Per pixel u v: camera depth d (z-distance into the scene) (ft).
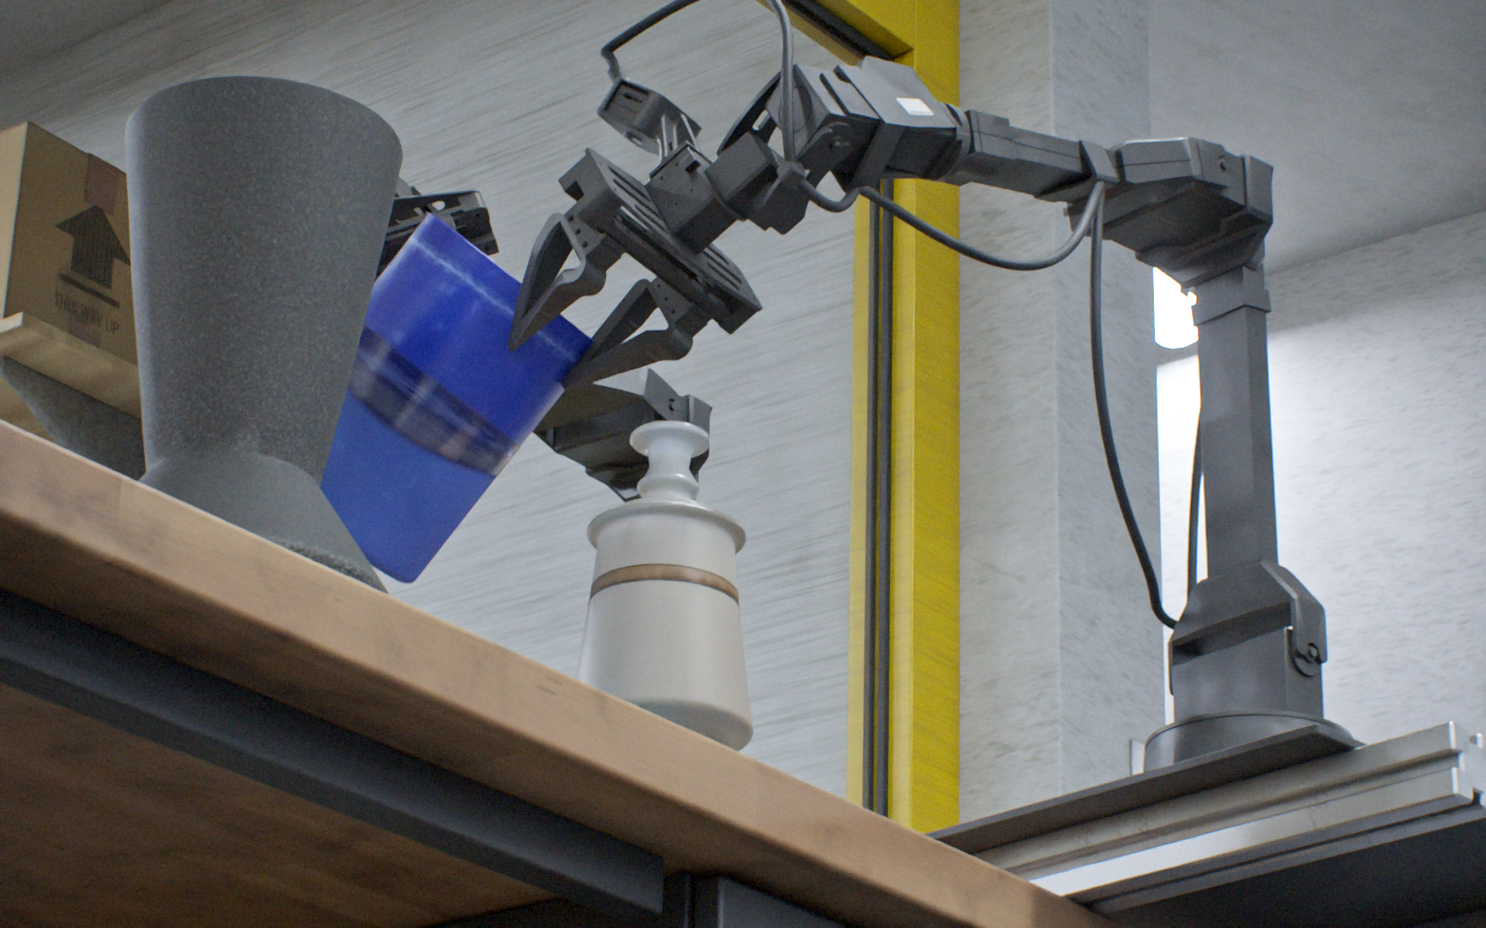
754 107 6.495
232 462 5.662
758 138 6.507
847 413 11.641
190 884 5.918
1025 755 10.705
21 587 4.693
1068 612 10.854
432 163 13.420
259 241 5.785
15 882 5.938
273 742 5.039
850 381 11.681
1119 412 11.406
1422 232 15.606
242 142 5.828
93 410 13.696
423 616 5.072
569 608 12.146
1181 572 15.810
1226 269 7.139
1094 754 10.781
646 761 5.408
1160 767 6.099
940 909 5.958
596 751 5.316
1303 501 15.523
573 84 13.062
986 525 11.107
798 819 5.689
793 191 6.445
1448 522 15.013
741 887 5.745
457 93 13.468
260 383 5.728
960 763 10.851
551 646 12.139
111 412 13.773
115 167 14.019
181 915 6.089
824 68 12.258
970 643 10.987
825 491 11.585
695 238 6.503
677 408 8.151
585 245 6.414
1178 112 14.729
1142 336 11.652
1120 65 11.981
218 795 5.477
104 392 13.672
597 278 6.412
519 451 12.572
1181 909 6.804
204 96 5.864
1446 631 14.837
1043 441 11.077
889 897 5.878
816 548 11.525
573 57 13.114
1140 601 11.228
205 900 6.001
